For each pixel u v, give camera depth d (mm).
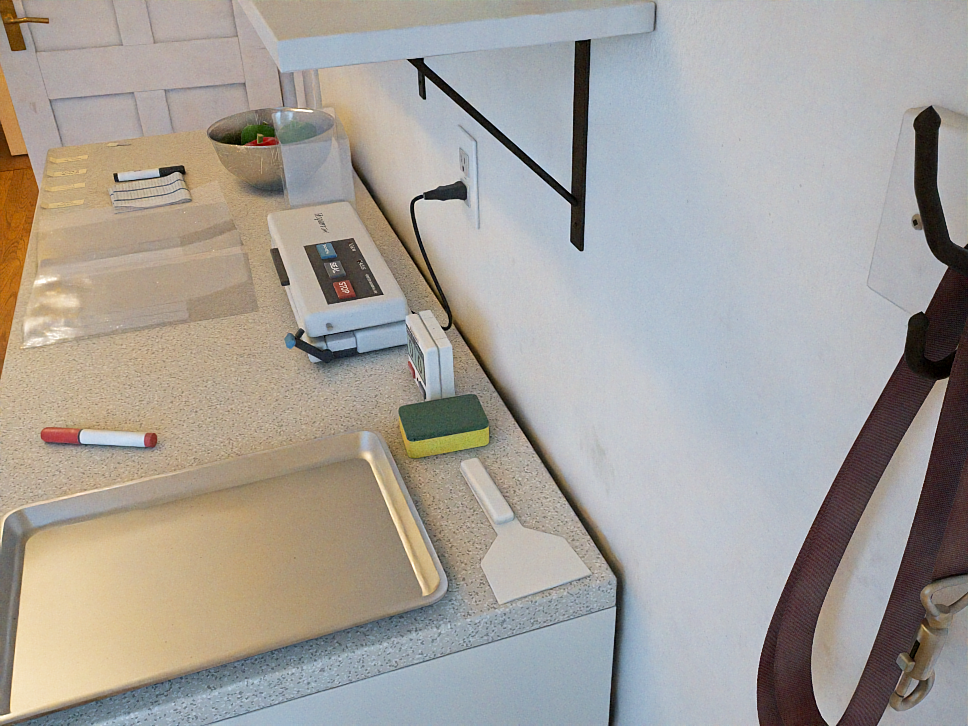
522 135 925
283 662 790
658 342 724
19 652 807
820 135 490
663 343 716
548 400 1011
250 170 1669
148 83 2847
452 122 1158
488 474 984
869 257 472
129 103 2878
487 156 1048
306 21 598
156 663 792
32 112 2815
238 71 2889
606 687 944
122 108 2881
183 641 812
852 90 460
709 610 731
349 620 796
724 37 557
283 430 1081
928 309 374
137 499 970
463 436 1027
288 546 912
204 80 2880
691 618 766
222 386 1165
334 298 1197
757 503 627
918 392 410
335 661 795
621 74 694
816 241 511
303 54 562
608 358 826
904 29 420
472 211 1131
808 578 493
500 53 940
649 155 677
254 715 795
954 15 392
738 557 668
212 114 2952
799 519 582
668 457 748
